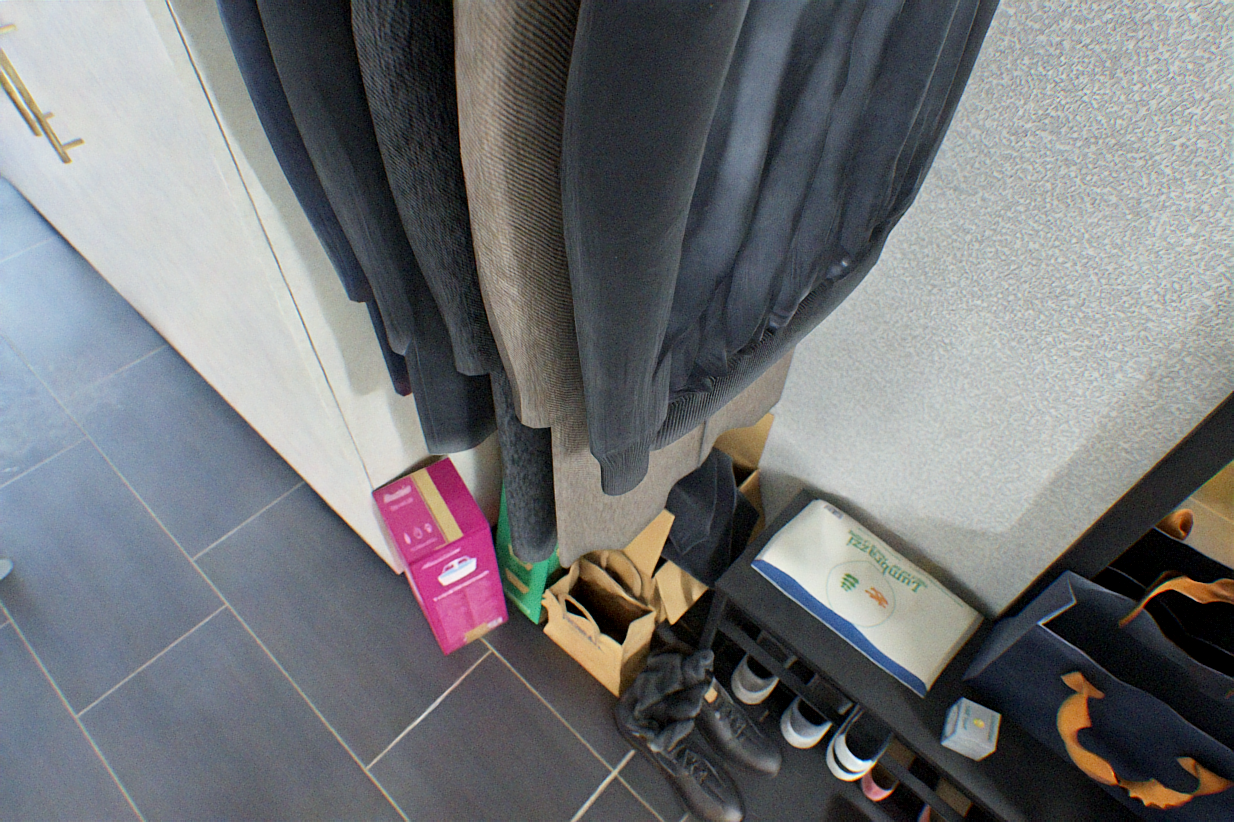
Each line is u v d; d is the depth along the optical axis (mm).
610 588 1467
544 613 1571
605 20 363
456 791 1398
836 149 609
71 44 903
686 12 371
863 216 718
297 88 578
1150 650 1062
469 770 1420
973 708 1114
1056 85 762
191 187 909
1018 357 970
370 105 520
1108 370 898
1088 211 811
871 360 1144
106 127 1026
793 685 1352
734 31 402
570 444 782
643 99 394
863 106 582
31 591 1598
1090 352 900
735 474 1563
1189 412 862
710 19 381
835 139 604
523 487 950
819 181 631
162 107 803
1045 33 743
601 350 534
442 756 1433
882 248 932
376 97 514
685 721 1348
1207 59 671
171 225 1104
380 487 1321
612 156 415
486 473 1573
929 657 1198
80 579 1618
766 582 1289
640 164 421
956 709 1129
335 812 1370
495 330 629
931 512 1248
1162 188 751
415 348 826
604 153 413
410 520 1276
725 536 1378
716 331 629
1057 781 1117
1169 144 726
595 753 1446
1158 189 754
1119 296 840
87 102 1017
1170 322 819
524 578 1524
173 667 1514
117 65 826
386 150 551
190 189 917
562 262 572
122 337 2029
